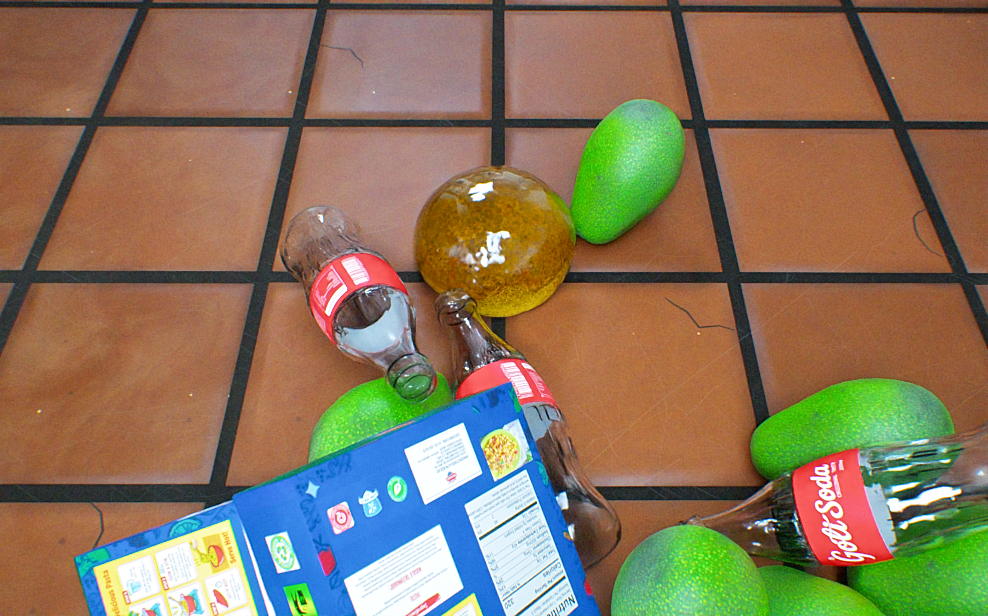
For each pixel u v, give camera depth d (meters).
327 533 0.291
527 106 0.659
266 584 0.307
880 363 0.517
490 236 0.501
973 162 0.626
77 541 0.443
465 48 0.703
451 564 0.328
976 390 0.506
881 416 0.415
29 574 0.433
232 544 0.351
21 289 0.546
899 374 0.512
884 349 0.523
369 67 0.687
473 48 0.703
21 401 0.494
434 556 0.323
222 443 0.481
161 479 0.466
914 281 0.558
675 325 0.533
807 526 0.386
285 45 0.703
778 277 0.559
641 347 0.522
